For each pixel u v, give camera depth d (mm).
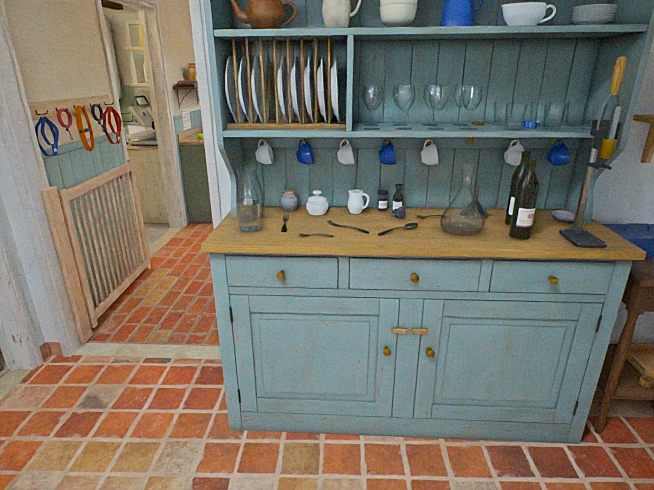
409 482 1687
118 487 1673
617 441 1863
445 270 1576
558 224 1745
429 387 1781
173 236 4210
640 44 1439
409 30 1447
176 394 2152
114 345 2541
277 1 1504
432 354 1678
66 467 1761
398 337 1700
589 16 1463
